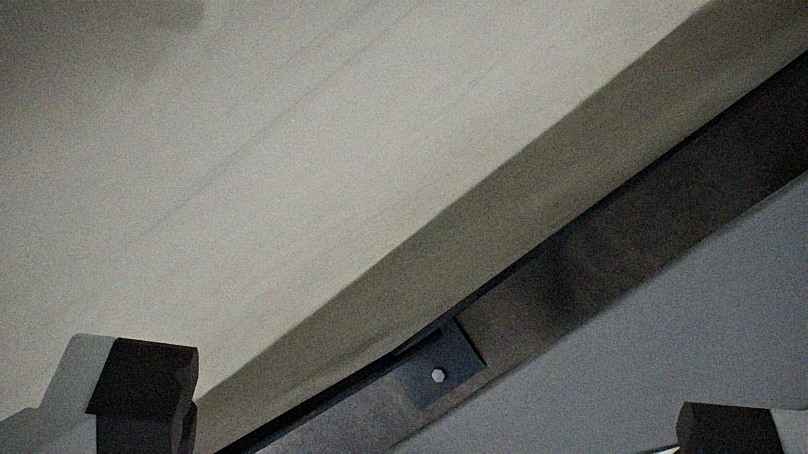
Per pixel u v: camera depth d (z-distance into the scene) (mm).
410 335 1230
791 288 420
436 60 297
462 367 1350
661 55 524
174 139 230
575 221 1147
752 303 427
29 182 204
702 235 1198
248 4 193
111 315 331
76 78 178
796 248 416
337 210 393
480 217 660
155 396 146
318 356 818
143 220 267
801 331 421
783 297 422
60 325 307
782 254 419
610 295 1256
